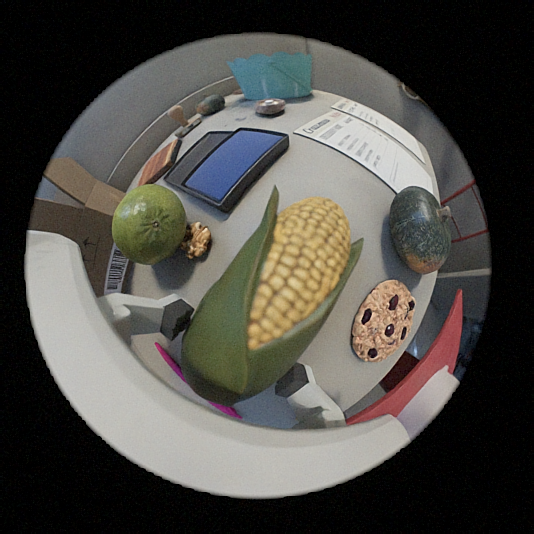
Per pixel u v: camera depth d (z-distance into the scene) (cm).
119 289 13.2
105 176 11.9
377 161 7.6
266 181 10.4
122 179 16.3
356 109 7.9
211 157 10.6
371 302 7.1
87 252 6.4
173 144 14.0
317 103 10.1
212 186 10.0
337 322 8.2
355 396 6.4
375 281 7.7
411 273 6.6
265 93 10.8
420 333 54.5
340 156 9.0
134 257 6.7
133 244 5.8
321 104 9.9
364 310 7.2
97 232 7.1
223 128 13.1
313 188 9.4
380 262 7.7
